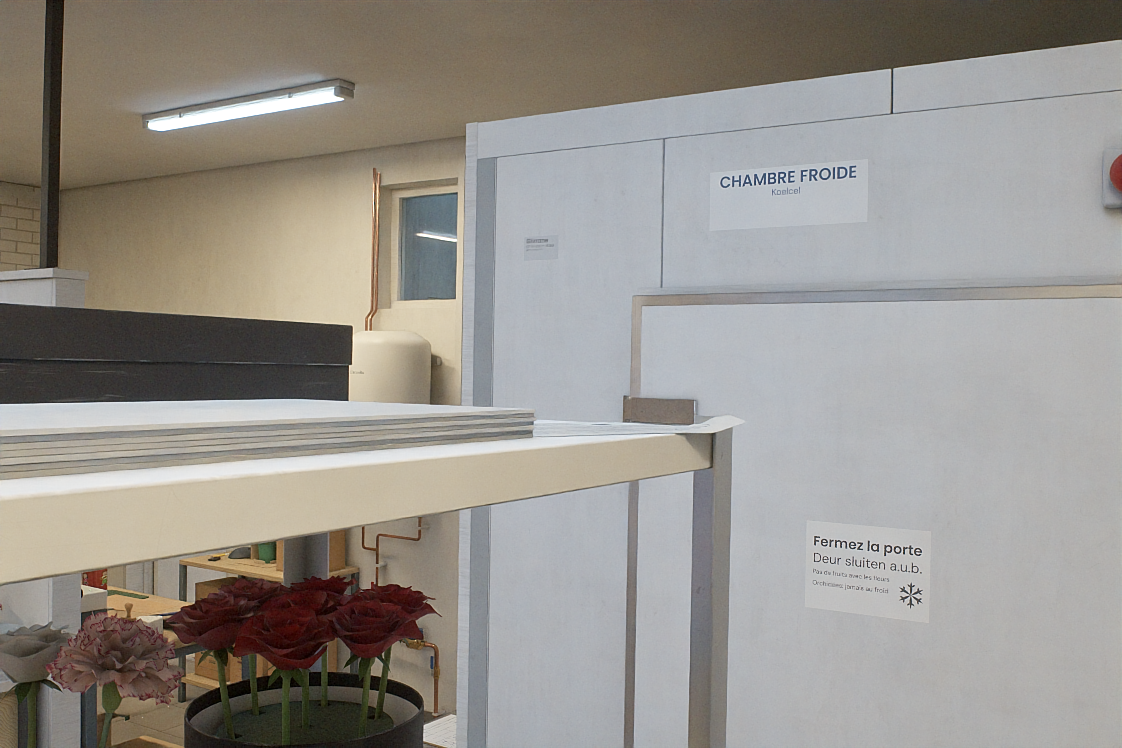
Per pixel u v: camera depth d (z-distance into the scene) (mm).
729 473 896
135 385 785
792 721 1843
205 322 835
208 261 6289
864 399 1780
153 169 6291
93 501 396
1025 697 1641
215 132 5263
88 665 741
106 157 5936
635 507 2009
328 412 622
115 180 6687
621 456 744
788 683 1847
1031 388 1640
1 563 366
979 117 1750
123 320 772
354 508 516
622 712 2104
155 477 435
